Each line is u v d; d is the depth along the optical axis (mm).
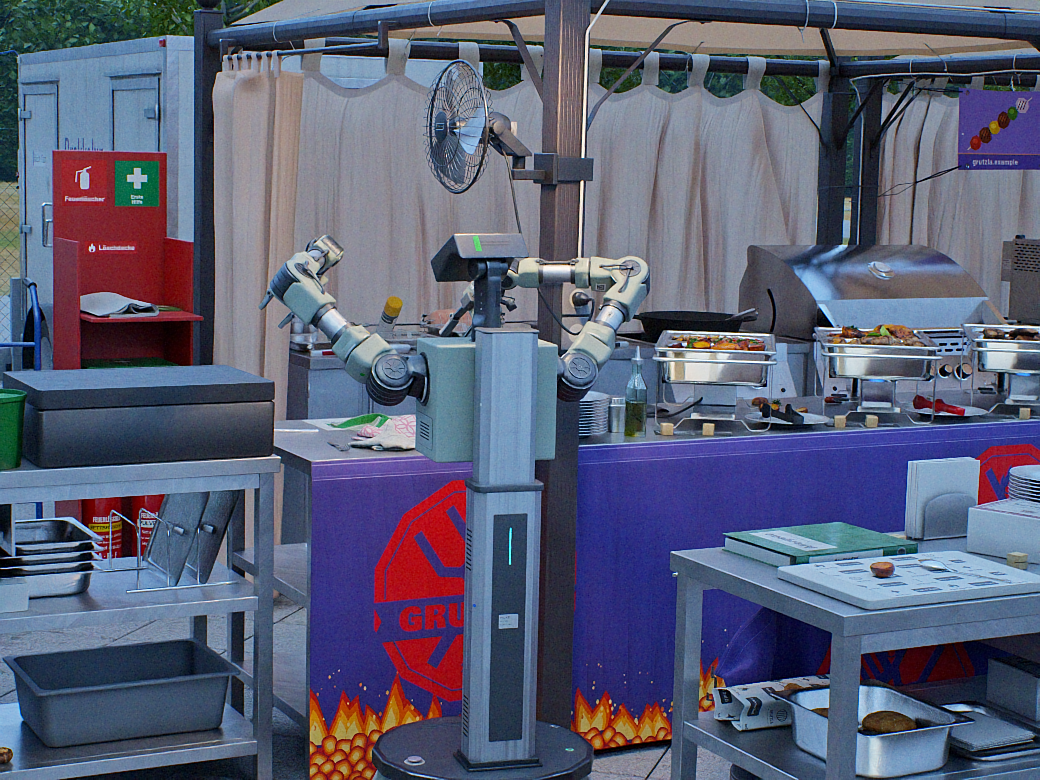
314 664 4949
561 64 4958
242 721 5177
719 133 8793
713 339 5976
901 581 3712
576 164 5001
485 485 4366
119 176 7285
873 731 3845
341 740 5000
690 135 8673
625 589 5346
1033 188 9672
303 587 5078
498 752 4454
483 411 4368
